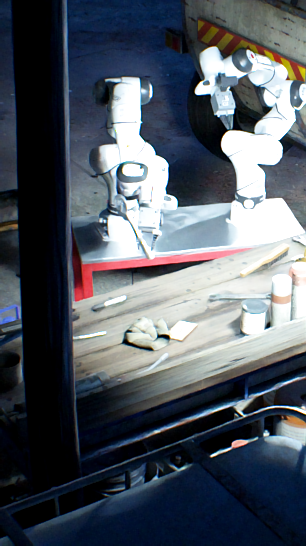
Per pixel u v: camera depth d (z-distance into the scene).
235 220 4.809
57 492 2.739
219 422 4.517
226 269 4.361
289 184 7.114
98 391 3.463
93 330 3.936
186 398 3.739
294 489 2.845
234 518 2.755
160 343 3.878
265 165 7.350
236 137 4.679
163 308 4.089
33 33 2.576
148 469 4.226
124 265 4.555
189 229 4.768
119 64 8.967
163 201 4.058
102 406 3.493
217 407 3.913
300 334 3.905
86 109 8.088
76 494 3.235
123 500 2.768
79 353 3.805
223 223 4.830
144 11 10.274
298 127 5.753
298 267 3.920
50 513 3.243
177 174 7.175
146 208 4.052
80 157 7.347
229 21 5.770
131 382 3.528
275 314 3.908
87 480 2.785
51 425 3.082
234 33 5.739
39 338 2.944
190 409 3.895
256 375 4.018
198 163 7.337
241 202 4.759
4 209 5.848
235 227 4.802
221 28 5.816
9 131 7.685
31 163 2.723
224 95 4.429
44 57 2.602
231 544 2.687
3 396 3.561
